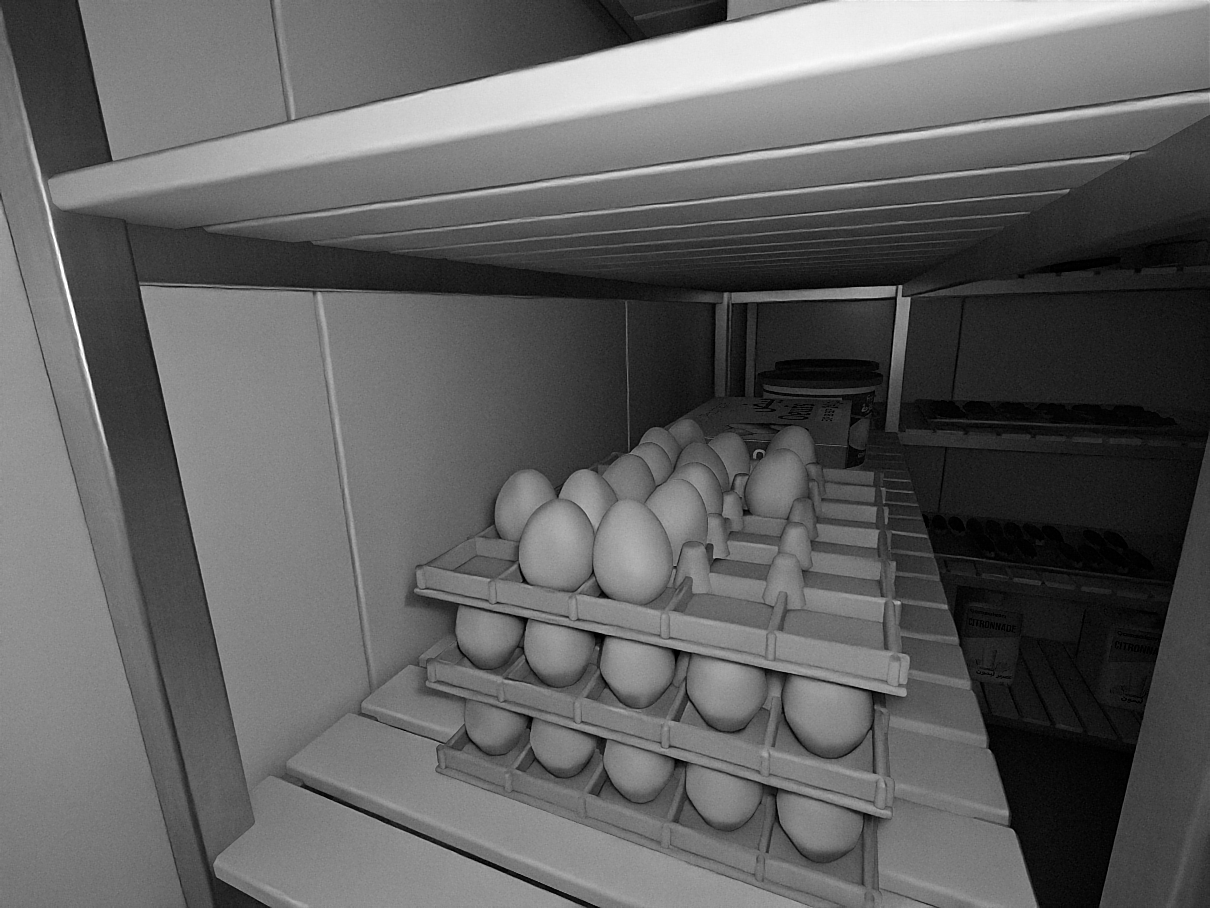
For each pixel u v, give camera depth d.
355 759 0.375
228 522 0.343
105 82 0.273
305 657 0.399
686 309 1.214
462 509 0.552
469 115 0.148
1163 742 0.131
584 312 0.765
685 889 0.285
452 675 0.339
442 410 0.514
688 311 1.229
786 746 0.286
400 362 0.463
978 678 1.515
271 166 0.180
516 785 0.339
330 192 0.211
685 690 0.312
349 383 0.418
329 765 0.371
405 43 0.444
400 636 0.485
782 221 0.310
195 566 0.288
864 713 0.260
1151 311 1.464
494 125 0.148
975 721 0.394
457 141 0.155
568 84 0.136
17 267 0.249
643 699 0.302
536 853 0.306
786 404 0.806
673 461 0.480
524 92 0.141
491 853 0.312
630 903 0.280
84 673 0.282
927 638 0.502
